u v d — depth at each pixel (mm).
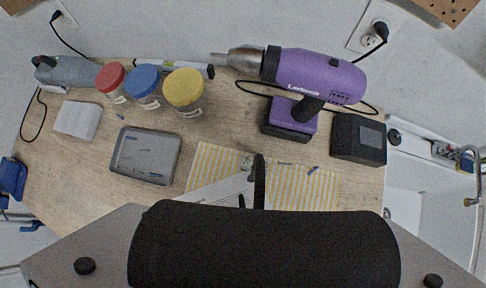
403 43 232
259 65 221
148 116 420
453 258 373
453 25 134
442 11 129
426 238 559
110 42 424
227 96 429
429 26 175
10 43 298
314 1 233
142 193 368
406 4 168
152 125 413
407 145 427
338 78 201
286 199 361
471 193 390
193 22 334
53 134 417
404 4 169
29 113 448
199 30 355
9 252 351
